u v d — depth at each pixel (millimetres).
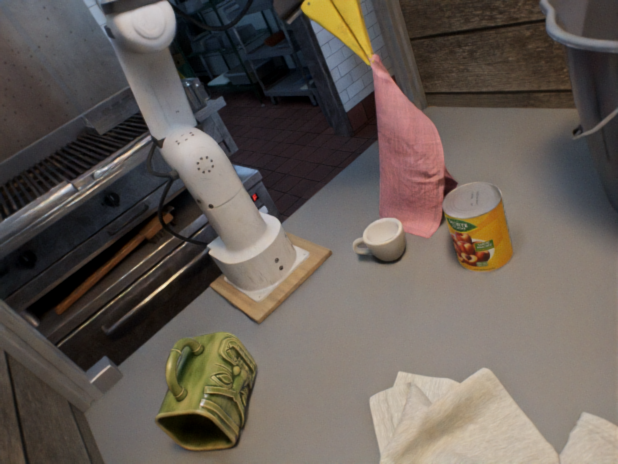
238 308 774
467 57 924
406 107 634
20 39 1794
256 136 3726
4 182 1727
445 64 975
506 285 586
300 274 764
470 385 460
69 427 624
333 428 529
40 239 1269
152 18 559
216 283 848
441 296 616
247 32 4116
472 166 822
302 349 645
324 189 981
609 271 541
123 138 1484
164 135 732
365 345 604
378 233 730
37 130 1899
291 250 785
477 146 867
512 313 550
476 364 518
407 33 991
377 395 517
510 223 670
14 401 533
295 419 559
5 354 632
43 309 1419
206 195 680
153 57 686
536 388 469
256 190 1594
